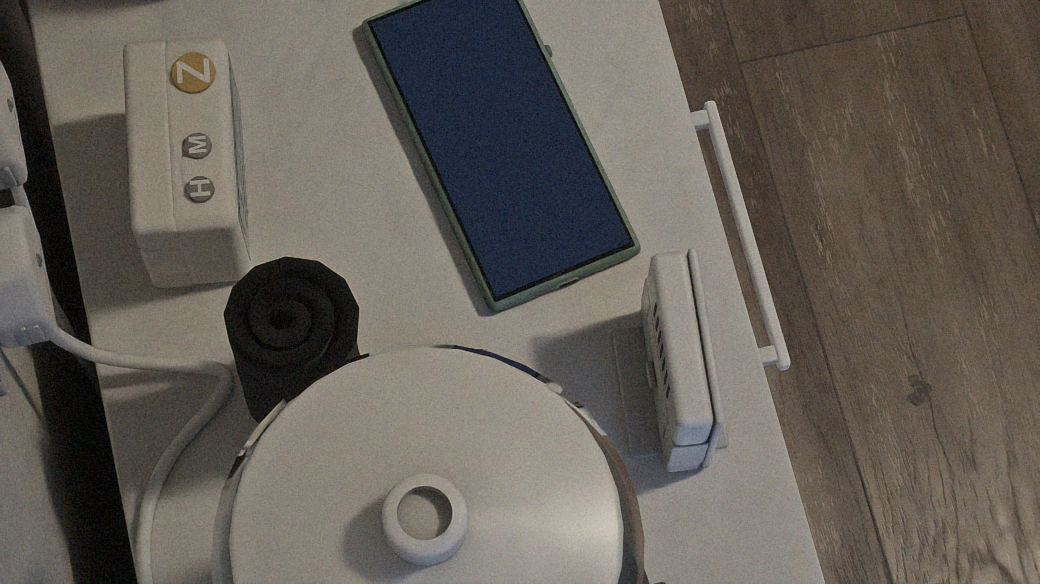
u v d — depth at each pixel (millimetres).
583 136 1102
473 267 1081
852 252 1895
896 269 1891
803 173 1916
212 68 1037
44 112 1462
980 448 1844
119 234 1093
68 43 1124
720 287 1089
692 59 1947
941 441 1845
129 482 1056
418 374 819
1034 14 1965
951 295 1884
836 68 1947
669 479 1059
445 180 1093
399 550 777
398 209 1099
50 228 1337
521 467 804
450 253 1092
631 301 1086
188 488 1055
